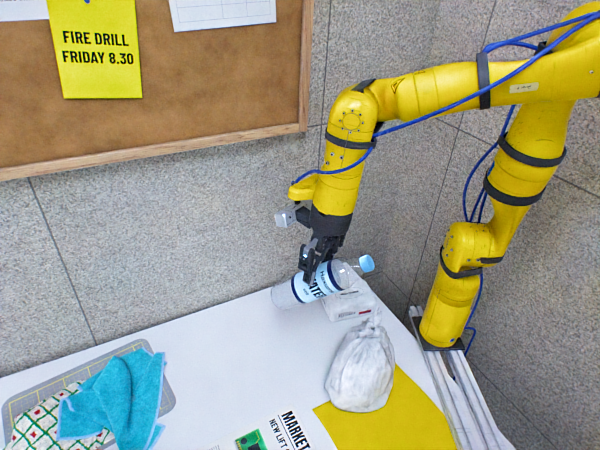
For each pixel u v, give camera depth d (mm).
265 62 774
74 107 658
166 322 1035
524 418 986
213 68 733
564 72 477
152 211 845
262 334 995
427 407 854
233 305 1069
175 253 932
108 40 629
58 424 747
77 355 920
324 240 699
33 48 591
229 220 956
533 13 738
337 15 810
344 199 645
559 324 841
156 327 996
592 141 700
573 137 727
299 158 958
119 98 683
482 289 1008
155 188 820
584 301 781
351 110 548
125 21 626
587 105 694
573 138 727
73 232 786
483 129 893
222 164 866
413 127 1090
